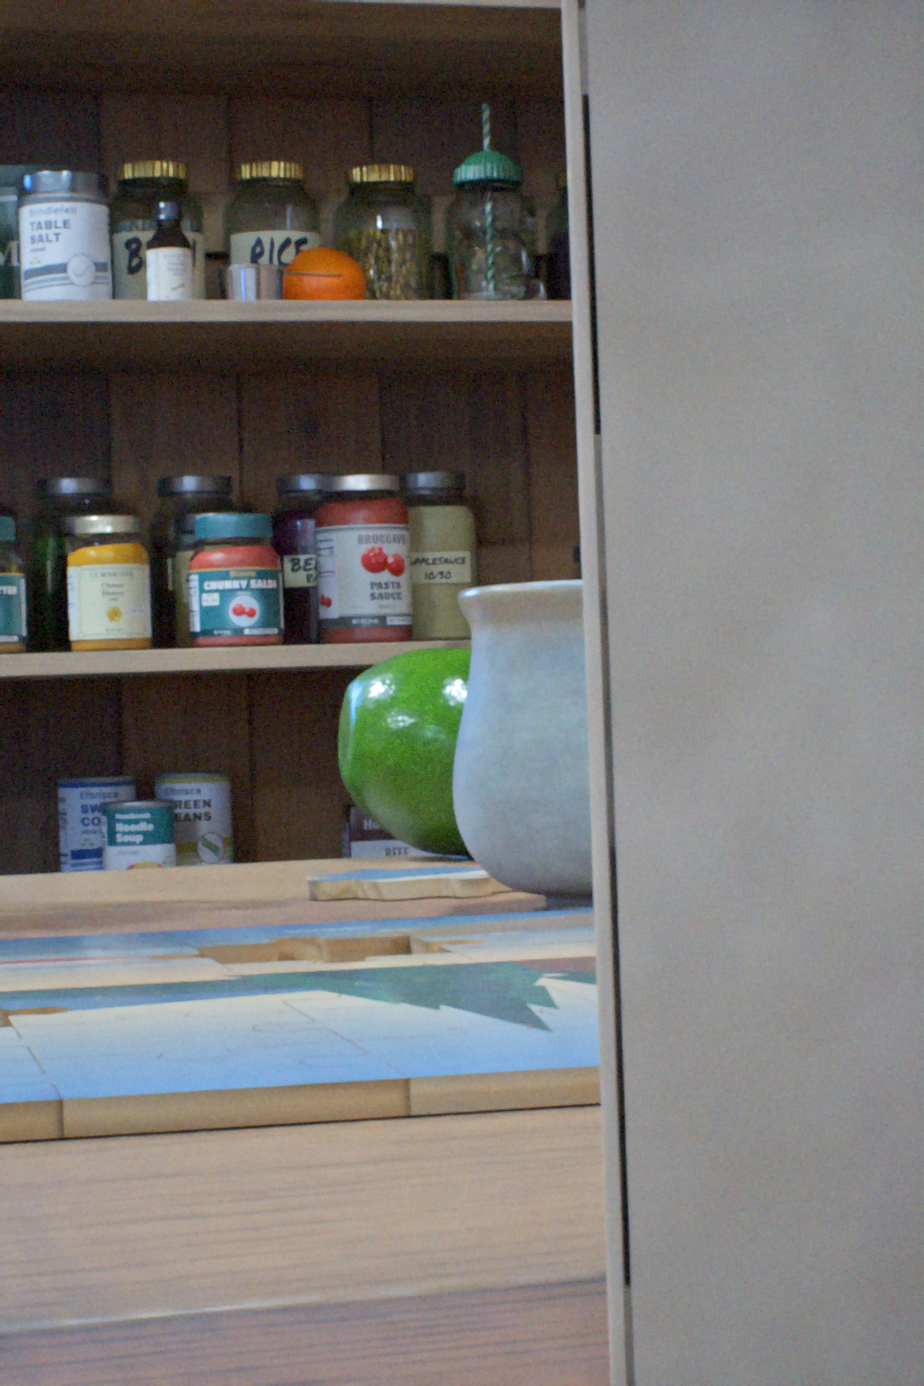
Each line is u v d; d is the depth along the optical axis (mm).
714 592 206
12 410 2957
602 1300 275
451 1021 466
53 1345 263
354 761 997
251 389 3024
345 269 2788
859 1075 205
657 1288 207
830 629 205
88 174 2647
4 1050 448
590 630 208
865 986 205
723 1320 207
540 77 2982
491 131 3097
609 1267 208
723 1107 206
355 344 2799
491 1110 404
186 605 2772
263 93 3012
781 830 206
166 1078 408
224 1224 324
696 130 206
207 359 2875
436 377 3078
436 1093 401
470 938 621
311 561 2908
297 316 2611
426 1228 317
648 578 207
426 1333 263
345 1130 391
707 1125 207
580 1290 279
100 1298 286
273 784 3028
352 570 2793
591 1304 273
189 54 2815
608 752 207
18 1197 346
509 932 632
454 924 659
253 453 3025
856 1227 205
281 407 3033
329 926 666
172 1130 393
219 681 3013
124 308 2569
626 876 207
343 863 1002
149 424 2995
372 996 509
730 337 206
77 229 2642
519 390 3103
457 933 635
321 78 2949
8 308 2542
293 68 2897
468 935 628
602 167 207
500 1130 386
